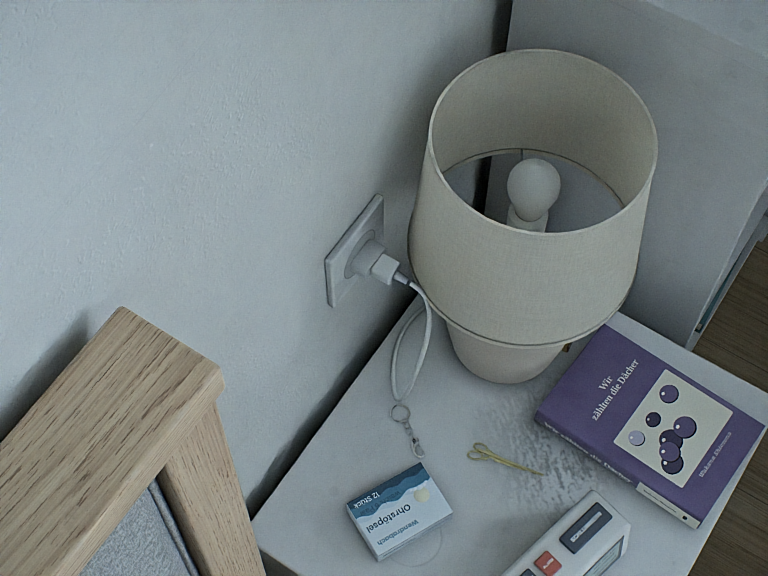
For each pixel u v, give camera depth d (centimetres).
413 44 99.6
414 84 104.6
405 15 94.9
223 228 85.2
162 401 69.9
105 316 76.4
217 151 78.5
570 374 125.2
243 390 105.6
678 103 107.8
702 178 113.7
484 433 124.8
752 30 98.7
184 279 83.8
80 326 74.2
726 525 176.1
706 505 118.5
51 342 72.1
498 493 121.7
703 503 118.6
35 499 67.0
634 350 126.5
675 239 123.4
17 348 69.0
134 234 74.4
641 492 121.4
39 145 61.0
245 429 111.4
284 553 118.7
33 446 68.5
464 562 118.4
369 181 107.0
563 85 107.4
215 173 79.8
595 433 122.1
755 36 98.4
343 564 118.2
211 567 91.8
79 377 70.6
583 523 112.8
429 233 104.1
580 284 101.3
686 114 108.3
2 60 55.2
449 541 119.4
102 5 59.8
